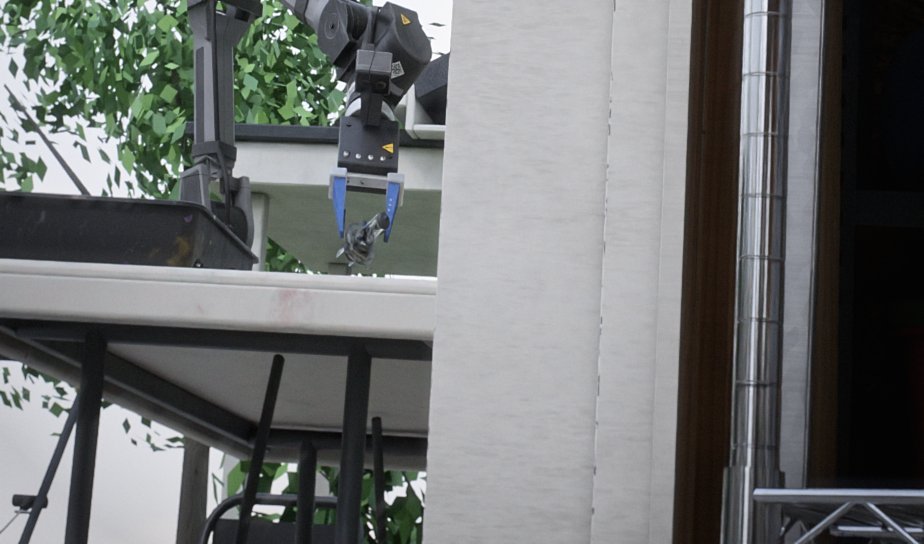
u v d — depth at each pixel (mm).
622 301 1924
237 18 3144
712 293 2386
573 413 1926
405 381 2842
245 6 3118
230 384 3003
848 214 2860
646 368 1910
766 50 1246
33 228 2425
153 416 3114
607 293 1928
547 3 1997
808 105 2022
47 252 2421
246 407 3216
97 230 2417
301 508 3337
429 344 2365
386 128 2821
